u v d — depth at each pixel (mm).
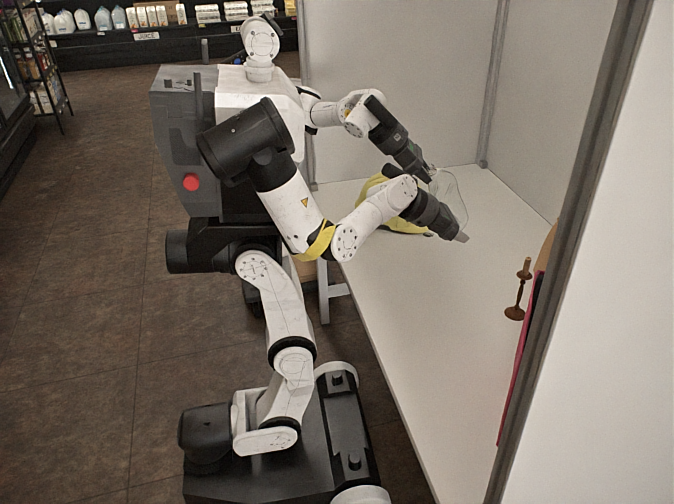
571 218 448
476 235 1708
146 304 2611
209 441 1584
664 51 346
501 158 2008
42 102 4436
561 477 682
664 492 801
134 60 6510
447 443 1060
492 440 1063
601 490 737
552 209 1731
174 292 2686
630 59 351
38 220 3343
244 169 889
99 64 6429
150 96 937
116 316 2540
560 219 457
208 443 1586
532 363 557
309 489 1590
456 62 1895
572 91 1538
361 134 1291
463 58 1893
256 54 966
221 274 2807
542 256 1464
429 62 1871
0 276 2841
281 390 1535
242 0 7120
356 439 1709
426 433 1081
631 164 397
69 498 1761
